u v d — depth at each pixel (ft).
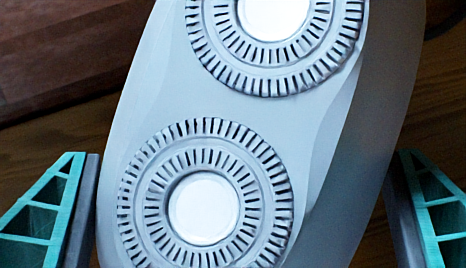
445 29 2.048
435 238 0.501
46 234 0.537
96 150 1.975
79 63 1.890
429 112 2.019
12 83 1.866
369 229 1.950
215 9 0.512
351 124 0.500
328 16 0.497
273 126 0.502
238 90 0.507
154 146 0.513
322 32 0.498
